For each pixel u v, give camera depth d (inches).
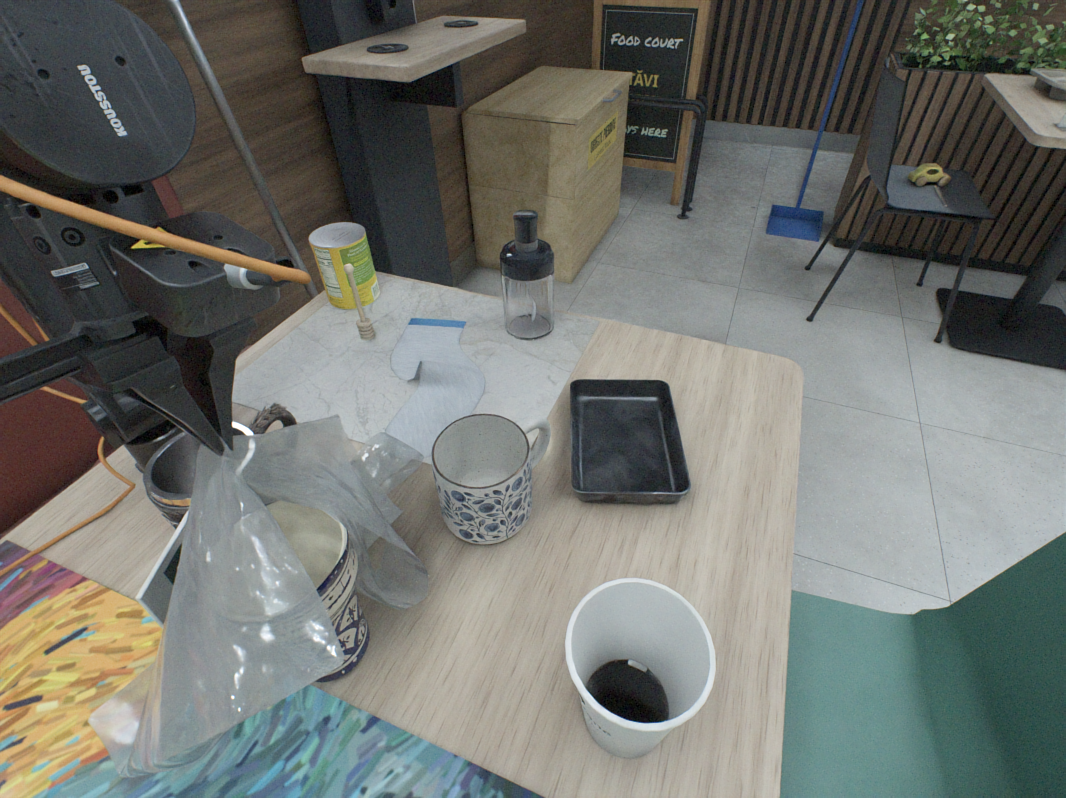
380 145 56.78
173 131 8.09
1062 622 21.71
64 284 9.70
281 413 20.07
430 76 53.32
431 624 17.73
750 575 18.91
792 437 23.76
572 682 16.37
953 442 62.32
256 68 46.72
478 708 15.87
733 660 16.80
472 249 91.11
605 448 23.25
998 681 23.90
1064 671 21.30
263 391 26.30
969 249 68.96
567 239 84.25
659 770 14.69
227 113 41.66
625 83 91.10
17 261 16.01
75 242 9.34
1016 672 23.18
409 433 23.98
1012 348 74.20
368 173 56.48
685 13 91.22
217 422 12.37
